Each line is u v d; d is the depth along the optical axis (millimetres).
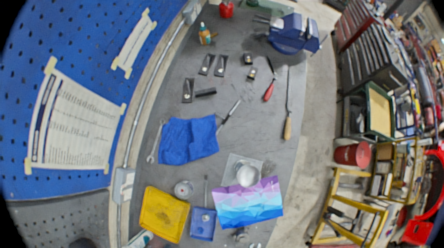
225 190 599
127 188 458
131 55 367
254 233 557
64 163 188
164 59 609
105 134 342
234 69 706
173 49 654
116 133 395
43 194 99
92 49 216
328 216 1139
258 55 724
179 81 696
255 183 380
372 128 918
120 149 458
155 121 659
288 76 693
